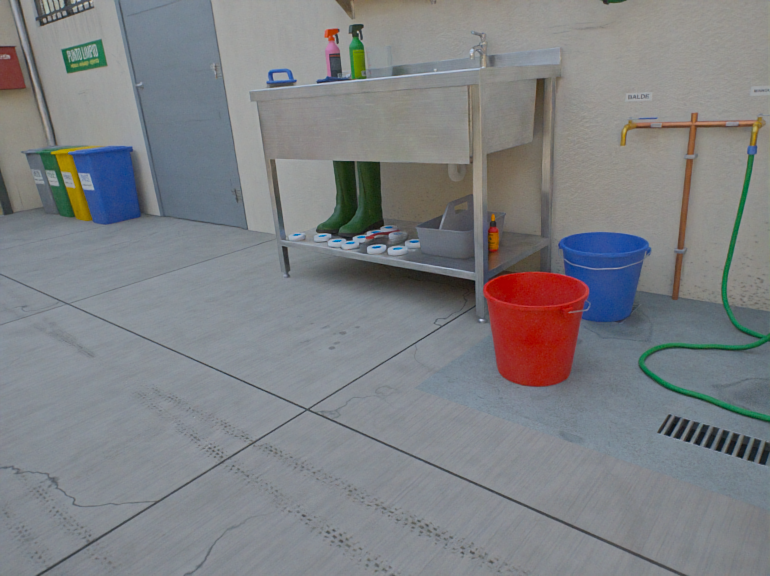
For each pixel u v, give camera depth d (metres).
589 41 2.131
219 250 3.470
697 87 1.950
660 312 2.082
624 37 2.050
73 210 4.959
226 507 1.276
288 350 2.035
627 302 2.018
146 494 1.341
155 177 4.548
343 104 2.210
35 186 5.595
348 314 2.315
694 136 1.970
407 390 1.702
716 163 1.983
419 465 1.363
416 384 1.732
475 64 2.442
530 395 1.613
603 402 1.550
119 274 3.141
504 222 2.607
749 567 1.018
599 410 1.515
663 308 2.114
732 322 1.891
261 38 3.276
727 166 1.965
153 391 1.823
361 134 2.197
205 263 3.216
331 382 1.786
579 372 1.715
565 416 1.502
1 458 1.531
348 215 2.890
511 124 2.087
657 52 1.996
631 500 1.198
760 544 1.064
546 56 2.236
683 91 1.981
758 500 1.166
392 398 1.665
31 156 5.044
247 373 1.890
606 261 1.931
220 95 3.670
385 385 1.741
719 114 1.933
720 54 1.879
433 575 1.056
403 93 2.011
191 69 3.807
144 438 1.568
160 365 2.001
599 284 1.978
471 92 1.855
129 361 2.053
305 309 2.407
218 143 3.866
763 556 1.038
